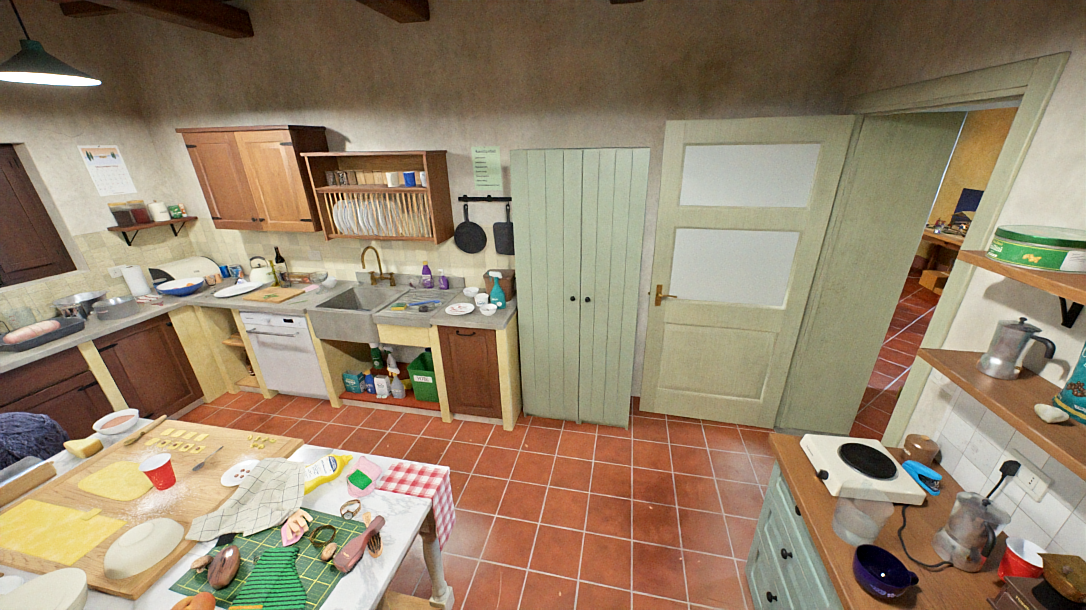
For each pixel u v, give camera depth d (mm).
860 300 2373
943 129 1973
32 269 2670
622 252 2296
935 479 1226
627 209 2194
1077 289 798
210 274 3397
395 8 2198
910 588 983
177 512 1247
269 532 1199
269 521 1230
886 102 1755
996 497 1145
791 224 2255
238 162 2728
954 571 1019
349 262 3258
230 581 1061
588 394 2743
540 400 2852
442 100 2603
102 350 2529
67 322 2531
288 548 1142
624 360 2576
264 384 3197
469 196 2825
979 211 1256
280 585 1048
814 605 1185
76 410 2428
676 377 2825
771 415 2754
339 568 1057
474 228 2800
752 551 1718
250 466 1411
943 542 1044
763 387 2698
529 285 2506
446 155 2743
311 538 1157
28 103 2539
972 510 978
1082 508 935
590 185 2185
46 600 949
